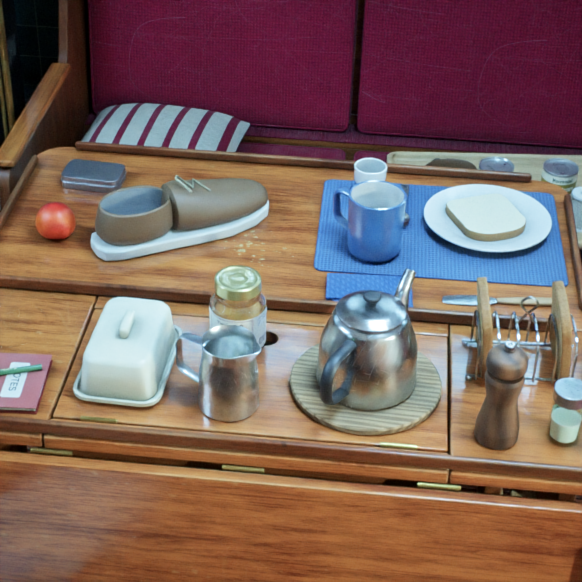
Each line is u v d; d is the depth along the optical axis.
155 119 2.552
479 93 2.645
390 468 1.456
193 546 1.531
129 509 1.506
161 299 1.709
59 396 1.552
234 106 2.724
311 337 1.653
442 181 1.999
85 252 1.807
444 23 2.579
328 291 1.722
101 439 1.482
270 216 1.900
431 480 1.459
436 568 1.509
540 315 1.705
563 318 1.522
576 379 1.474
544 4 2.538
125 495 1.493
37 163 2.009
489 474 1.449
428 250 1.827
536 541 1.465
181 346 1.535
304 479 1.468
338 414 1.513
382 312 1.489
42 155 2.039
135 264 1.785
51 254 1.801
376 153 2.692
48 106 2.416
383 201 1.813
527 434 1.506
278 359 1.614
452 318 1.676
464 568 1.504
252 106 2.719
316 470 1.469
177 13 2.625
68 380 1.570
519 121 2.673
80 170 1.959
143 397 1.526
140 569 1.565
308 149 2.696
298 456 1.466
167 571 1.562
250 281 1.573
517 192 1.937
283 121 2.733
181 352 1.538
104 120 2.572
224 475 1.470
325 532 1.494
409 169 2.008
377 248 1.771
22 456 1.489
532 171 2.482
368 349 1.478
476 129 2.695
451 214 1.880
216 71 2.680
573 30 2.560
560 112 2.650
